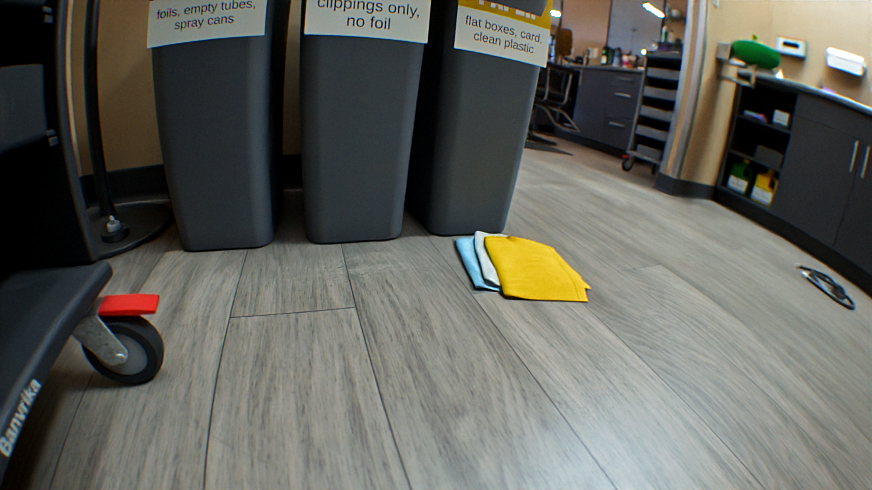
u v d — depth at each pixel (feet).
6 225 0.534
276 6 1.390
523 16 1.652
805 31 2.946
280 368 1.119
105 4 1.531
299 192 2.903
